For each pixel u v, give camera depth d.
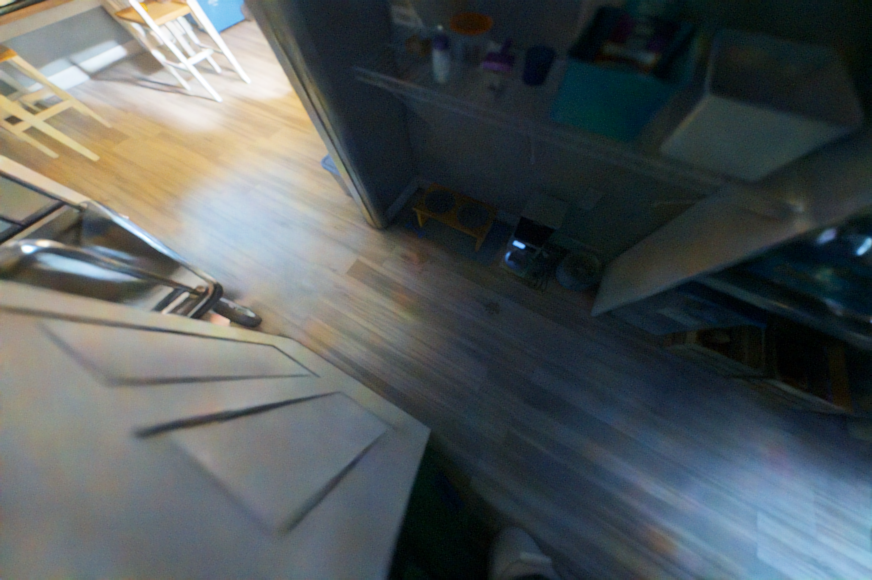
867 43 0.441
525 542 0.745
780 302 0.614
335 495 0.357
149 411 0.309
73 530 0.176
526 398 1.005
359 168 0.970
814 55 0.457
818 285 0.567
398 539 0.824
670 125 0.498
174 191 1.505
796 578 0.780
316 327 1.136
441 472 0.872
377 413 0.779
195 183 1.533
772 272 0.594
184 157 1.635
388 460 0.529
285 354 0.842
